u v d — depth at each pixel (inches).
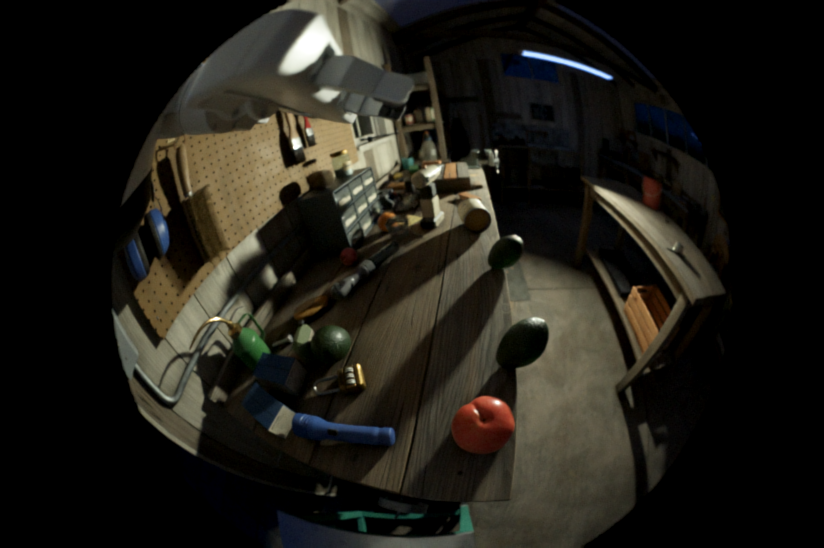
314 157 27.94
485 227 28.19
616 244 61.38
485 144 121.06
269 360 14.64
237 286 18.23
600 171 106.86
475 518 22.82
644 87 29.85
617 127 81.66
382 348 17.09
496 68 84.42
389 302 20.96
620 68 28.47
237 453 12.50
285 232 25.48
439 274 23.01
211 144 10.90
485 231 28.38
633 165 78.44
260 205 19.81
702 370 18.71
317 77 2.78
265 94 2.66
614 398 33.89
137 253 4.29
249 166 16.98
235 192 15.95
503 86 92.35
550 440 32.78
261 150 18.02
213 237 12.30
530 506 21.91
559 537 11.41
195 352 11.56
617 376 37.77
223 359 15.28
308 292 24.08
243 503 18.06
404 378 14.85
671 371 28.94
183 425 7.14
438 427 11.80
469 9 33.57
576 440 30.44
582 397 37.74
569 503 18.67
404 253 27.00
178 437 5.59
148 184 2.02
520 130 108.52
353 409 13.28
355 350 17.23
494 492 7.79
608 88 63.26
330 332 15.01
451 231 29.51
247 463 13.11
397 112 5.66
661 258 23.80
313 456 10.39
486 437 8.61
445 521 23.25
